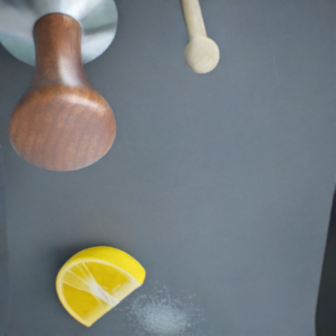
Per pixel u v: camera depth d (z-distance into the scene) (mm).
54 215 488
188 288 565
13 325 572
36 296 549
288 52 416
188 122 444
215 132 453
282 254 549
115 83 416
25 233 497
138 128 443
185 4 292
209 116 443
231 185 488
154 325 595
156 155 460
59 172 461
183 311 586
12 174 457
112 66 408
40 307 559
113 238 512
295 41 411
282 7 394
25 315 564
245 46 409
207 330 610
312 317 616
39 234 500
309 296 593
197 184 484
